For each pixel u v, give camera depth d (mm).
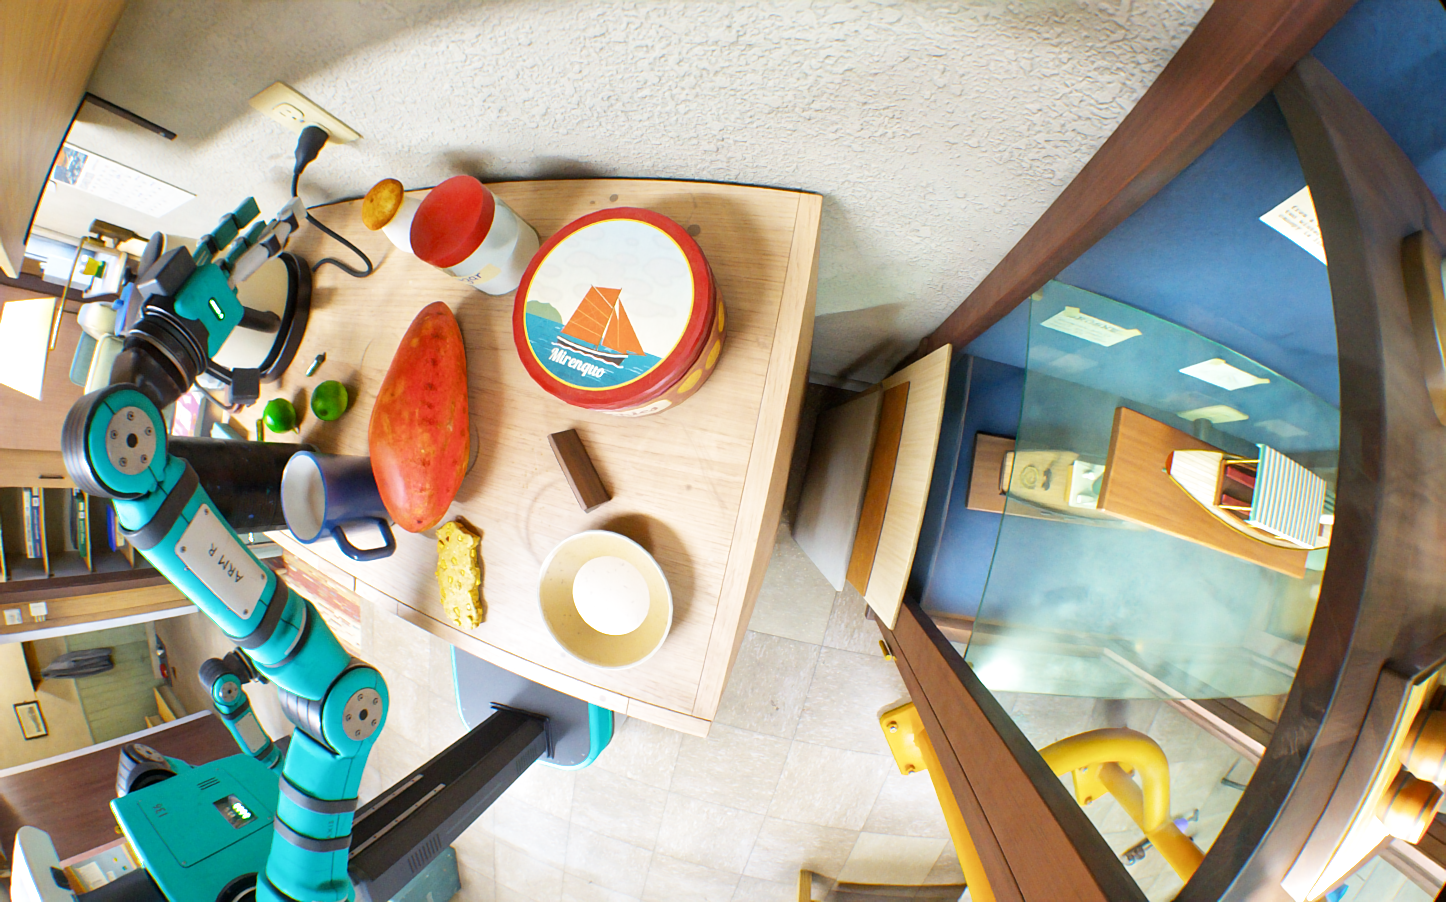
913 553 498
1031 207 289
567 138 344
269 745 531
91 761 732
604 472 373
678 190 372
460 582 384
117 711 1520
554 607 359
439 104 293
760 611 1230
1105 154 178
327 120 289
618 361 303
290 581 1600
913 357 722
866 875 1115
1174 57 97
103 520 1491
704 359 324
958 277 452
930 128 248
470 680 1102
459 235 303
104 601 1162
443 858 1322
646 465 367
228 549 223
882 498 636
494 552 390
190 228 552
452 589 385
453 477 360
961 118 228
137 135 214
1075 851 106
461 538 385
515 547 386
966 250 392
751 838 1195
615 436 372
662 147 345
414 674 1443
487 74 258
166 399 171
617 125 320
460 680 1109
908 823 1107
